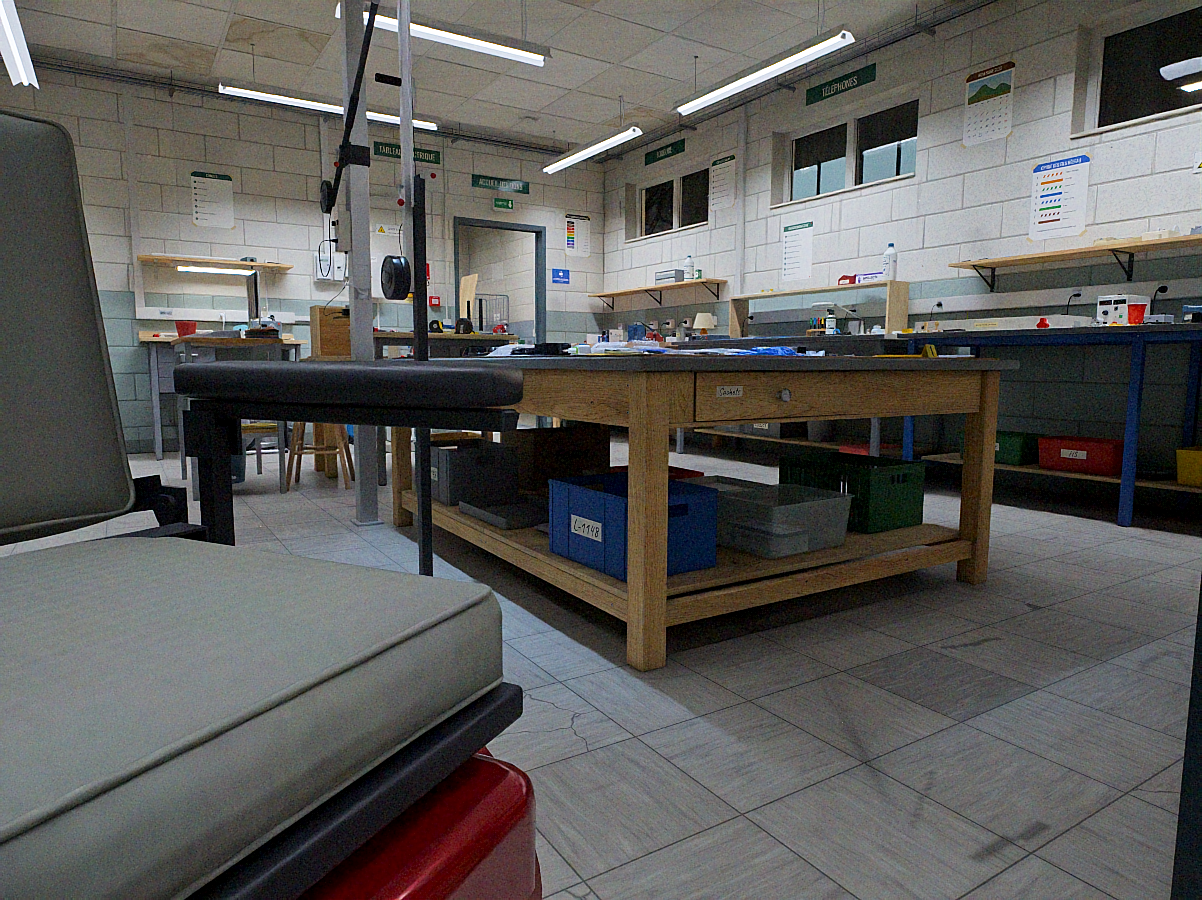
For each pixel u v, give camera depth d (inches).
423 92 240.37
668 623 71.91
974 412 96.72
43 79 213.95
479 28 194.19
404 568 105.06
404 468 130.75
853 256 210.82
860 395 83.61
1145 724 60.26
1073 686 67.33
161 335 227.55
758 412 75.29
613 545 77.55
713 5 181.26
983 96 177.17
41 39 201.87
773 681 68.15
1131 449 131.96
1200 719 31.96
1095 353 160.00
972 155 180.28
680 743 56.96
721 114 252.68
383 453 174.68
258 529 129.16
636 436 68.56
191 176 235.41
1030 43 167.69
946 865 43.21
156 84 222.32
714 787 51.07
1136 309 137.58
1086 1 157.69
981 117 177.85
